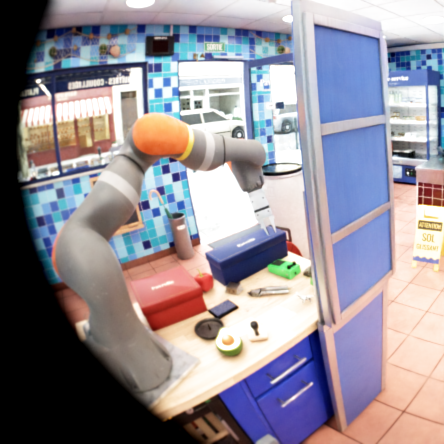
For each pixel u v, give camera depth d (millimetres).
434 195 2820
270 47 3837
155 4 1966
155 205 2654
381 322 1154
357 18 889
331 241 795
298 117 744
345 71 844
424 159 5099
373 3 2843
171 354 592
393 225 1075
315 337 908
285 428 756
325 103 781
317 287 832
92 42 1928
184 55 2846
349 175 870
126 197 579
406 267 2657
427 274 2500
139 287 766
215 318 805
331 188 807
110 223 548
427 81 4799
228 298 951
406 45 5544
